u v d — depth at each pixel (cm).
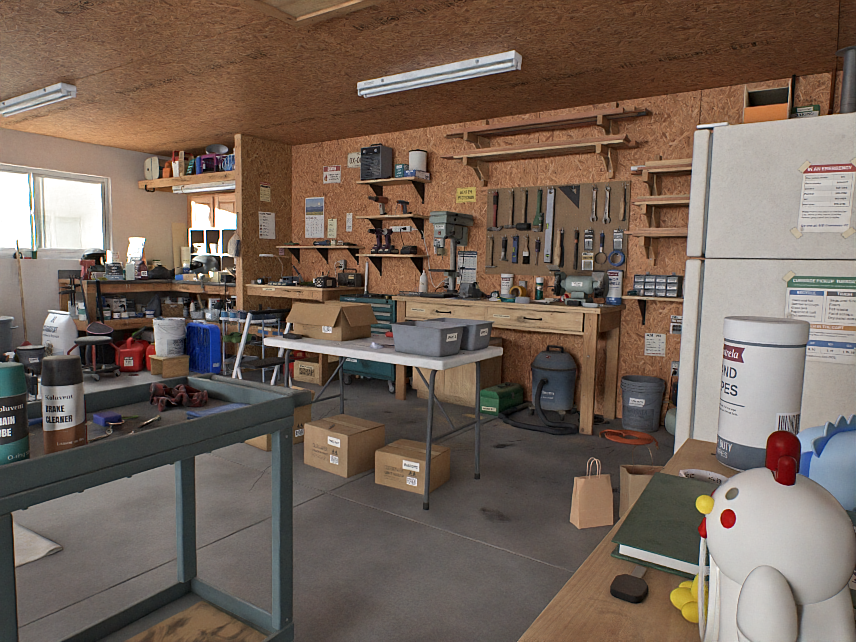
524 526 264.9
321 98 453.6
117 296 652.7
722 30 308.7
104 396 148.1
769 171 196.6
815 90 373.2
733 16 291.4
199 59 370.8
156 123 549.6
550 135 474.2
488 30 315.3
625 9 286.1
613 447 384.5
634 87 409.1
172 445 118.7
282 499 146.3
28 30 329.2
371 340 329.8
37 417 135.2
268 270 626.6
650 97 429.3
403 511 278.2
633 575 52.0
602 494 267.3
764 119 200.0
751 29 306.6
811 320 192.6
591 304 406.0
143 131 585.6
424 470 297.5
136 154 696.5
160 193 724.8
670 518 60.0
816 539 32.4
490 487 310.6
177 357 581.1
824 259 191.9
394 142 562.5
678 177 422.3
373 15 299.2
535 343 494.0
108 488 298.2
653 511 61.6
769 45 327.8
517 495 300.6
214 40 338.0
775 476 35.1
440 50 346.2
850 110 331.7
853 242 185.1
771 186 196.6
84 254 636.5
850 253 185.7
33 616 191.1
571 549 244.3
